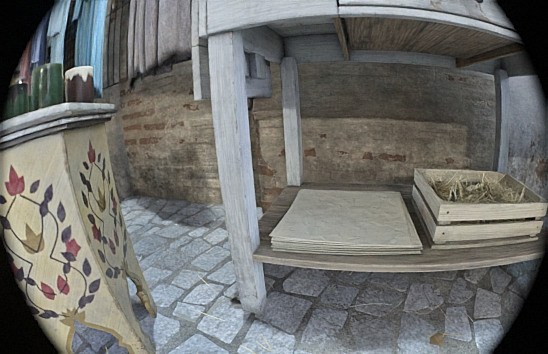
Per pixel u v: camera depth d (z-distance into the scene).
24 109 0.247
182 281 0.660
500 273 0.473
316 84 0.879
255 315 0.535
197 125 1.166
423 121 0.792
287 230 0.529
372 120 0.853
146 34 0.763
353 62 0.811
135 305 0.536
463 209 0.382
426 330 0.398
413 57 0.667
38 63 1.116
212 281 0.668
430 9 0.254
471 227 0.383
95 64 0.885
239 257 0.496
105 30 1.106
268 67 0.788
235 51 0.390
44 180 0.223
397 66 0.767
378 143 0.866
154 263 0.746
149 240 0.894
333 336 0.450
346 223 0.536
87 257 0.279
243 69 0.424
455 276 0.544
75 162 0.274
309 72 0.874
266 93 0.780
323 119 0.909
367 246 0.444
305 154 0.964
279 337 0.462
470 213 0.378
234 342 0.452
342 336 0.448
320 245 0.468
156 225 1.029
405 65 0.755
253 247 0.492
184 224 1.038
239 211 0.462
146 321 0.486
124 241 0.442
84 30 0.908
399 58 0.685
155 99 1.206
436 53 0.539
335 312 0.520
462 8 0.229
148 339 0.388
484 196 0.472
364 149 0.891
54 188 0.236
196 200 1.289
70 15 1.188
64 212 0.250
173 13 0.696
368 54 0.715
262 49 0.615
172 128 1.211
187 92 1.134
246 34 0.517
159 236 0.932
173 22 0.706
